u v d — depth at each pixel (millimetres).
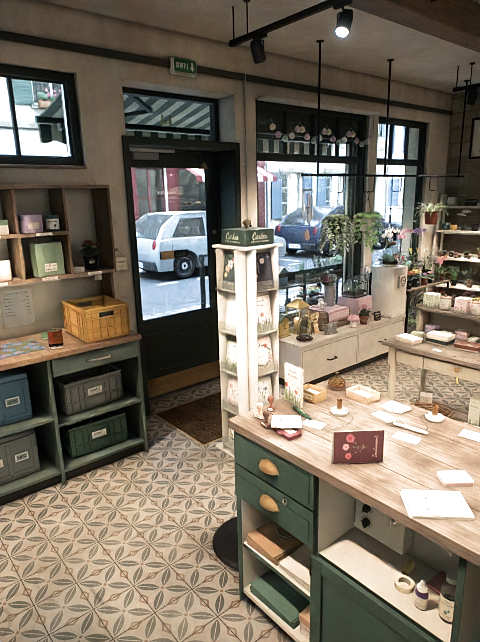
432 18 2907
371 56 4390
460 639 1314
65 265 3198
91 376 3506
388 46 4103
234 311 2172
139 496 2962
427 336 3266
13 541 2599
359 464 1576
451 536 1236
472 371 2922
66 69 3161
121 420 3390
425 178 6163
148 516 2774
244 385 2203
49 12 3035
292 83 4399
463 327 3410
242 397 2208
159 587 2265
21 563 2439
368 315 5009
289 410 1984
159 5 3101
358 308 4992
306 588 1807
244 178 4272
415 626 1396
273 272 2140
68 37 3133
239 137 4155
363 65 4692
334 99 4819
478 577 1315
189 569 2370
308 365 4462
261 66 4168
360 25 3570
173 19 3351
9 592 2260
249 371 2195
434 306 3446
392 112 5458
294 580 1851
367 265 5685
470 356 2986
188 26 3496
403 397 4288
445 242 6629
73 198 3309
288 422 1838
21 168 3096
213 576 2322
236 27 3543
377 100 5216
